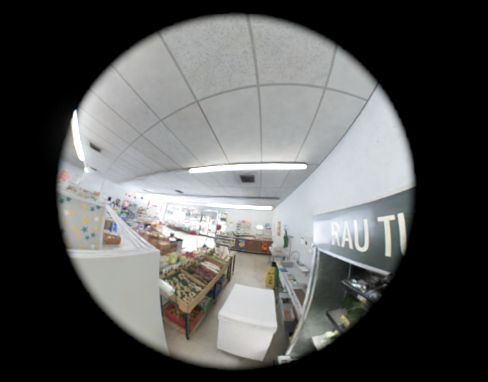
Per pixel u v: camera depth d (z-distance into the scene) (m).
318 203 1.400
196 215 8.747
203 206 8.857
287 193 3.029
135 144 1.151
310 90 0.431
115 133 0.798
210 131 1.050
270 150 1.278
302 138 0.948
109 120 0.551
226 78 0.475
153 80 0.377
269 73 0.403
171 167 2.011
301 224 2.046
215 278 1.307
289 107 0.641
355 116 0.418
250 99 0.644
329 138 0.805
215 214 8.011
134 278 0.106
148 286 0.129
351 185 0.679
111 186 4.262
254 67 0.378
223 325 0.479
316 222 0.559
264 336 0.338
